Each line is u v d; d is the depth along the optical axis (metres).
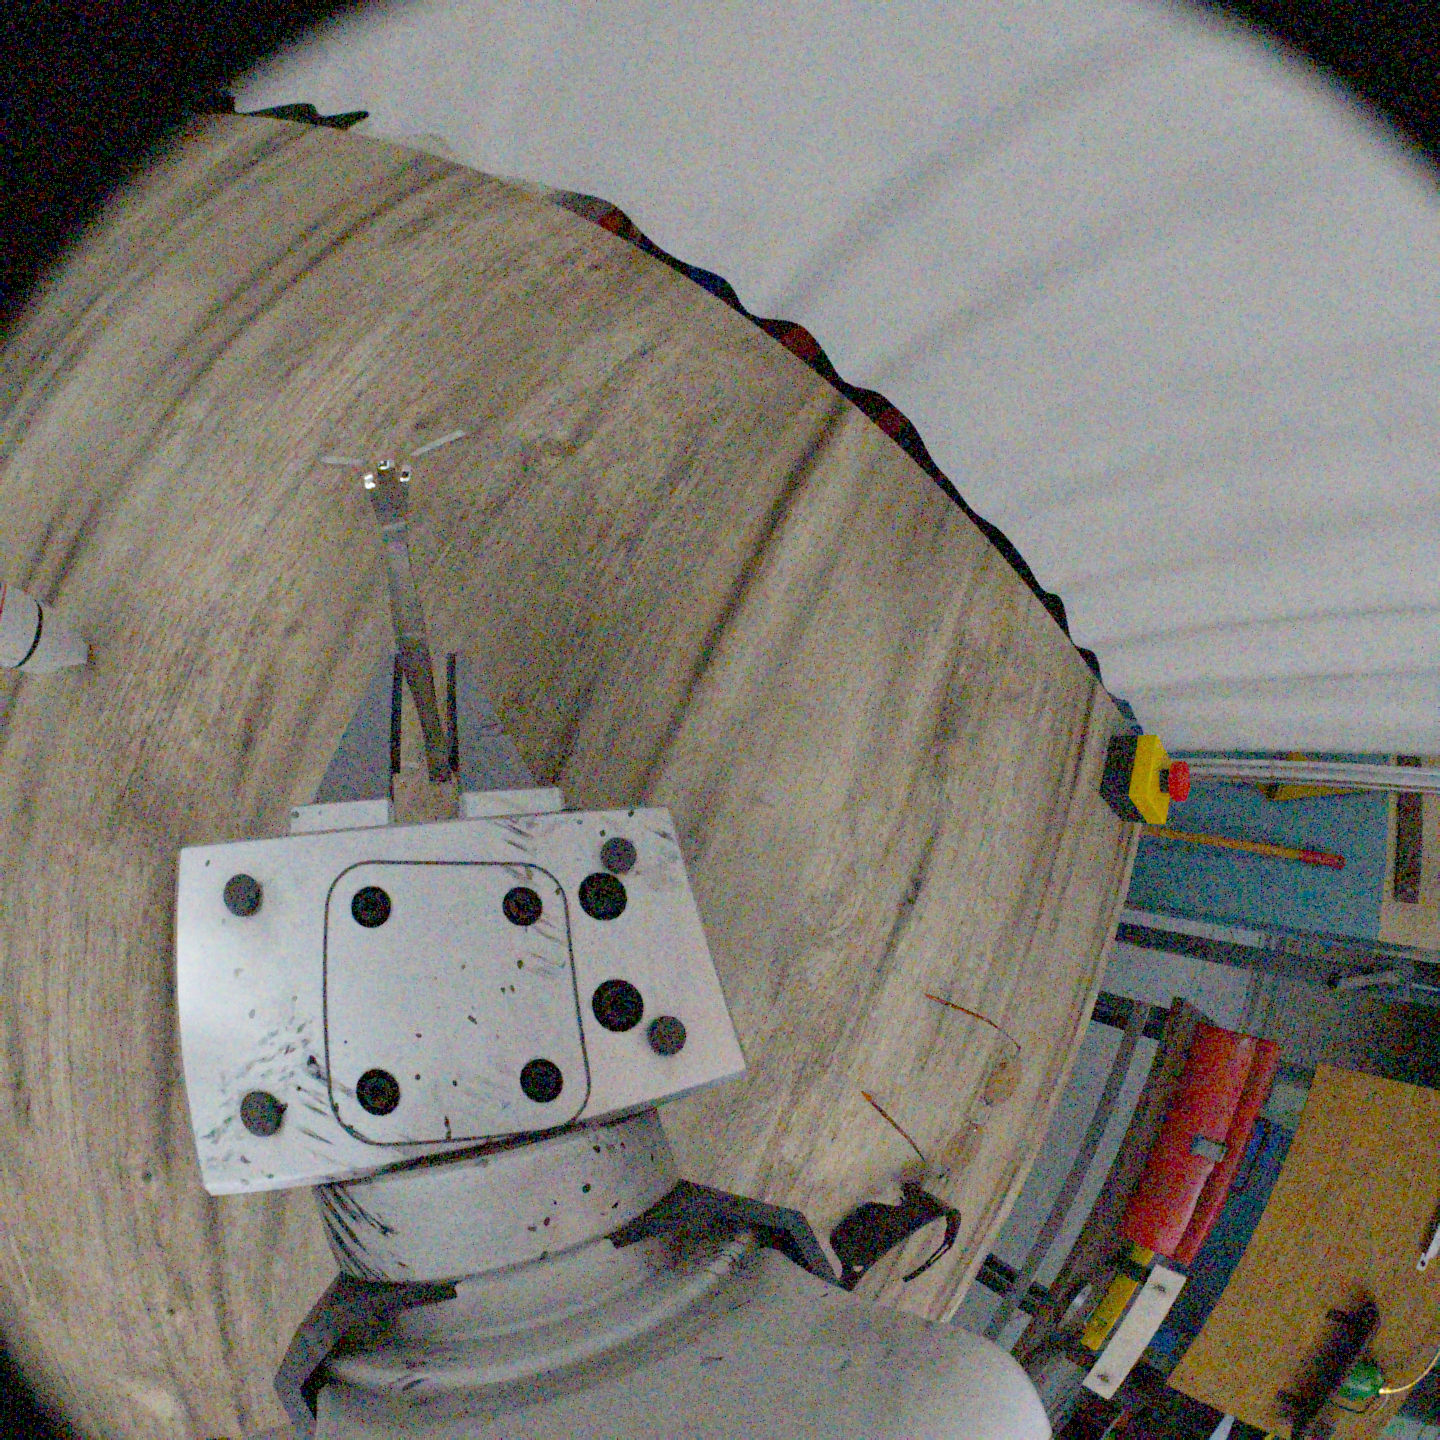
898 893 0.351
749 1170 0.307
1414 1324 0.286
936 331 0.238
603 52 0.072
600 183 0.170
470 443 0.188
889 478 0.322
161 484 0.104
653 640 0.250
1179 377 0.188
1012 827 0.416
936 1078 0.395
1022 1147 0.496
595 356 0.210
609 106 0.111
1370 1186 0.522
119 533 0.096
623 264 0.204
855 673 0.318
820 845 0.314
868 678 0.323
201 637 0.135
